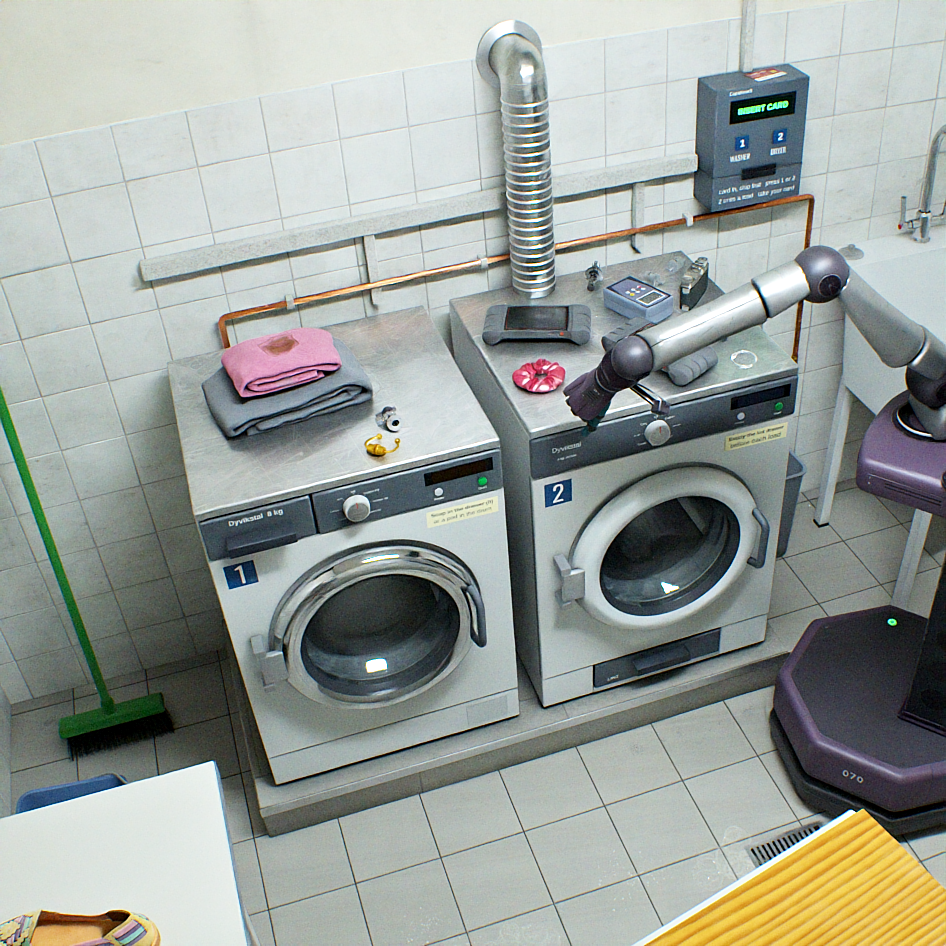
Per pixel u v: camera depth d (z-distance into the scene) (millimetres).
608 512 2392
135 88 2218
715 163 2607
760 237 2903
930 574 3212
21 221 2295
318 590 2248
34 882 1580
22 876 1588
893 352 1996
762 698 2904
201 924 1516
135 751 2897
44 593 2863
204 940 1497
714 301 1936
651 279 2631
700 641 2789
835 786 2513
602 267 2731
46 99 2175
